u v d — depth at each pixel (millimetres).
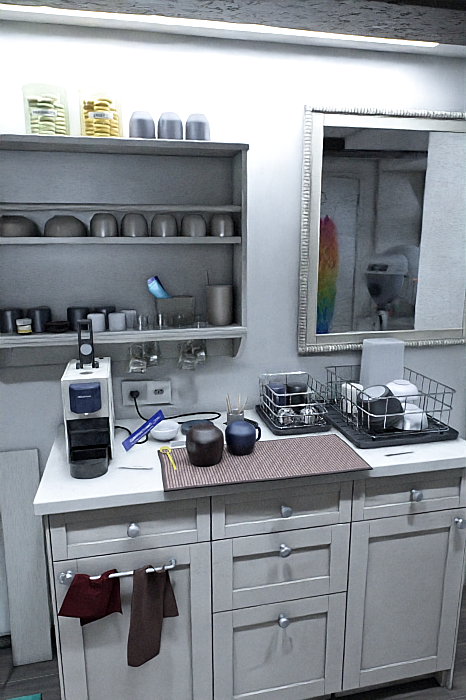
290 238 1815
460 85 1829
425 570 1599
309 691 1593
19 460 1755
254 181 1743
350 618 1565
